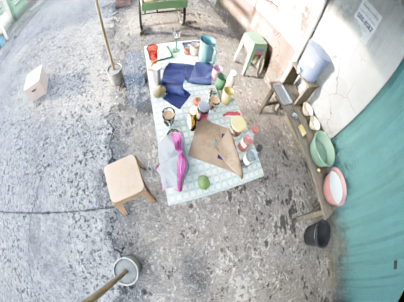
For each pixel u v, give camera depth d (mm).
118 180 1111
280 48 1726
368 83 619
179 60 1255
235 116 932
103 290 577
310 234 1140
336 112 1070
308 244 1154
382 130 537
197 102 1015
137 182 1112
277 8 1528
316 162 1126
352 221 846
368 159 714
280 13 1517
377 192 565
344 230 940
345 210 977
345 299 555
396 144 374
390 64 327
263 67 2194
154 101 1061
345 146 1019
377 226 483
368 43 508
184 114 1021
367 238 578
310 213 1135
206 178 788
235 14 2537
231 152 899
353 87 804
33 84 1790
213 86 1138
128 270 1025
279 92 1513
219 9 3053
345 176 1022
